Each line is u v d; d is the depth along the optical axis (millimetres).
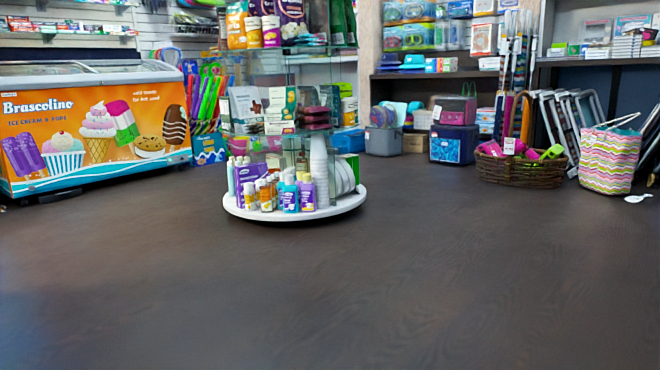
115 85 3037
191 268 1782
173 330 1355
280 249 1933
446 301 1454
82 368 1195
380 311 1412
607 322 1302
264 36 1928
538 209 2308
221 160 3871
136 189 3062
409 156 3781
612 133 2398
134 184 3206
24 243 2133
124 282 1685
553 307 1393
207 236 2124
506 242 1906
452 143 3335
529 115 2893
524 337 1248
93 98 2940
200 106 3647
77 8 3374
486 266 1691
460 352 1195
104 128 3020
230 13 2017
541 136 3538
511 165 2694
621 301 1411
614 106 3258
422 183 2907
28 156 2698
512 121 2629
